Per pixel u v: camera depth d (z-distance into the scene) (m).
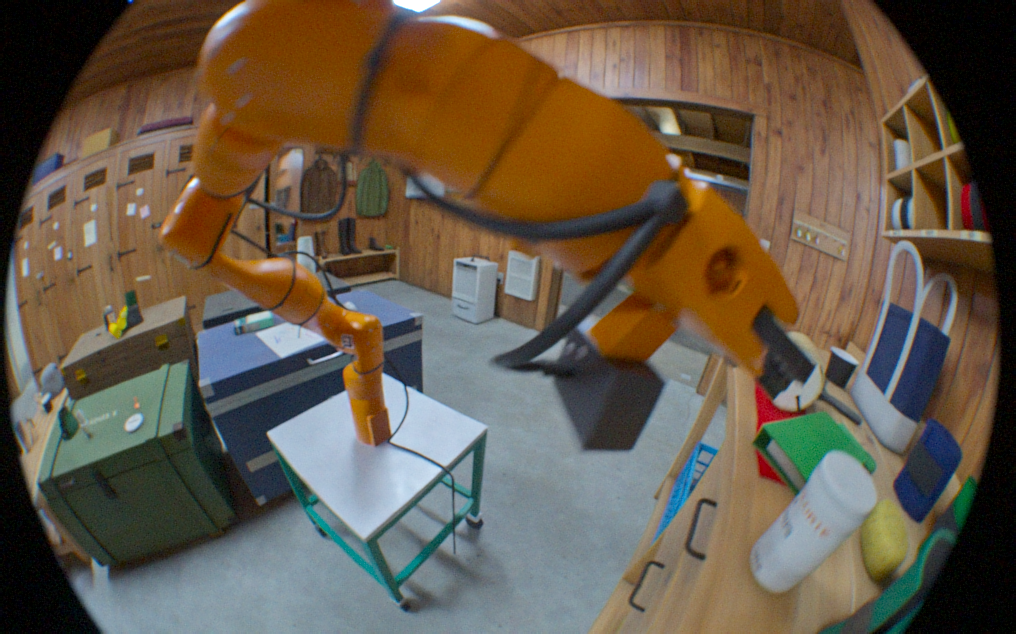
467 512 0.890
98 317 0.957
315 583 0.667
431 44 0.066
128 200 0.987
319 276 1.840
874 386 0.284
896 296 0.327
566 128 0.081
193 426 0.665
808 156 1.065
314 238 3.297
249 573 0.589
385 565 0.540
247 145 0.112
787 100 0.995
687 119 3.772
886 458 0.184
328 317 0.532
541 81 0.077
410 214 3.684
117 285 1.117
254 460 0.791
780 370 0.116
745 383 0.421
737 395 0.383
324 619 0.558
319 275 1.865
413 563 0.684
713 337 0.114
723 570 0.143
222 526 0.666
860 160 0.755
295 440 0.651
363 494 0.557
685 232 0.090
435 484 0.655
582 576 0.842
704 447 0.958
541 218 0.102
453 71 0.071
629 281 0.123
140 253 1.278
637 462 1.399
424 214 3.512
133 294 0.793
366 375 0.616
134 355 0.698
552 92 0.078
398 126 0.084
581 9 1.430
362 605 0.649
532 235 0.099
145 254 1.330
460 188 0.106
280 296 0.366
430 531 0.979
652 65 1.527
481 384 1.972
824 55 0.544
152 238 1.352
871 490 0.074
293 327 1.033
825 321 1.288
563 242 0.108
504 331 2.821
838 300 1.188
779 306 0.098
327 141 0.094
